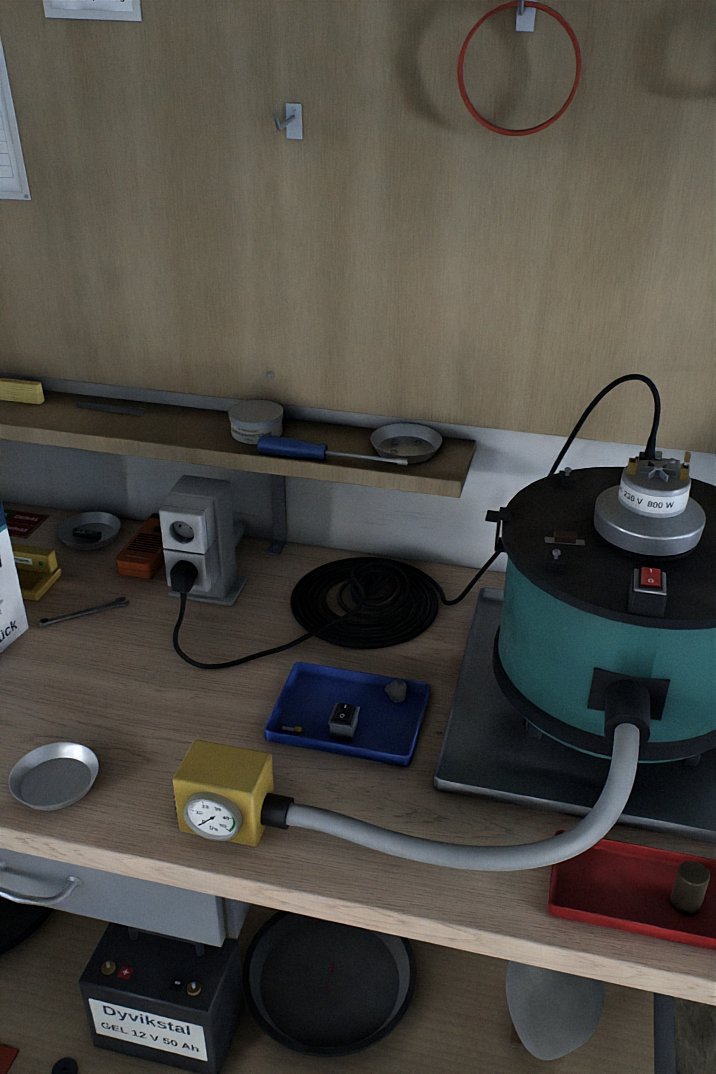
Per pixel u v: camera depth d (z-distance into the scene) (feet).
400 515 5.360
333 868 3.694
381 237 4.513
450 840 3.812
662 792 4.024
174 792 3.717
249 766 3.732
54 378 5.363
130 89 4.431
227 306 4.883
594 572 3.720
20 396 5.316
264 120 4.361
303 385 5.015
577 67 3.838
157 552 5.333
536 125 4.104
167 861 3.714
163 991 5.132
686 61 3.851
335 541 5.557
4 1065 5.409
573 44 3.798
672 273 4.287
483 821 3.894
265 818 3.749
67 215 4.832
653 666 3.638
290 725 4.332
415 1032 5.603
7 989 5.802
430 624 4.959
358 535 5.497
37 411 5.239
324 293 4.724
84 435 4.956
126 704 4.451
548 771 4.117
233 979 5.390
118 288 4.976
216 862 3.712
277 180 4.489
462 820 3.897
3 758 4.159
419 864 3.714
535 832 3.849
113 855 3.758
